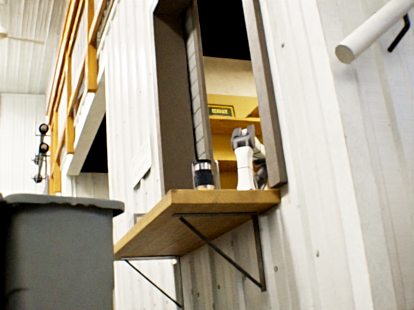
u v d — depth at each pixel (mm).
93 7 4773
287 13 1504
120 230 3531
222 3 3642
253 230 1675
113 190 3784
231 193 1493
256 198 1514
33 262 1063
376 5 1436
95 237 1157
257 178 2516
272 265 1552
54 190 7294
